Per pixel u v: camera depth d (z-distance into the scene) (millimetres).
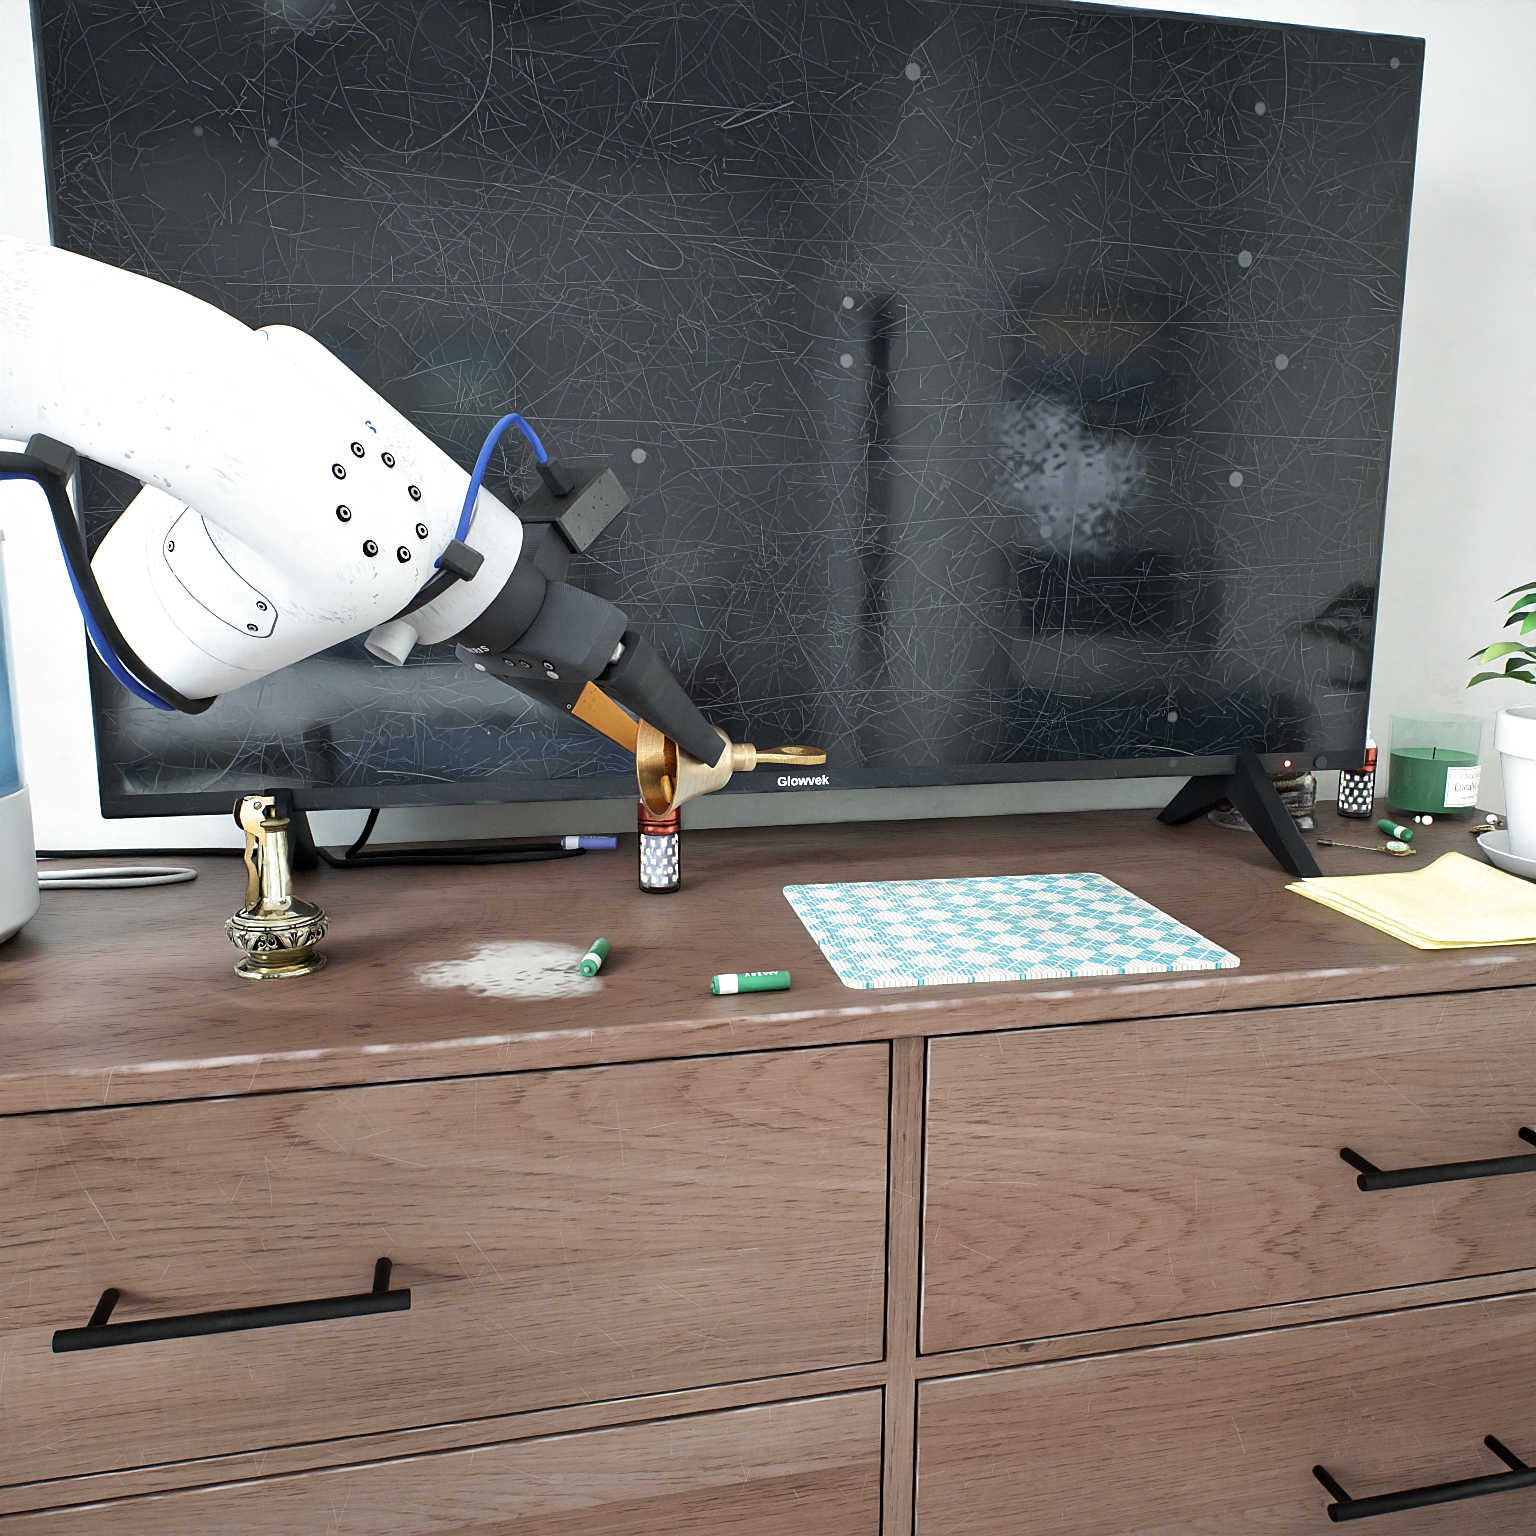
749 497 908
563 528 605
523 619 589
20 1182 606
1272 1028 749
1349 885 907
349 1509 672
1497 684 1297
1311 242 970
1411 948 791
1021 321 930
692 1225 688
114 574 463
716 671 924
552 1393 686
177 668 474
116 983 719
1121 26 910
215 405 395
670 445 890
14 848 767
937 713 967
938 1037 703
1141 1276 758
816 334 899
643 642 598
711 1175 685
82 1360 627
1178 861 1005
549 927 827
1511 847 997
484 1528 691
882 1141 705
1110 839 1079
